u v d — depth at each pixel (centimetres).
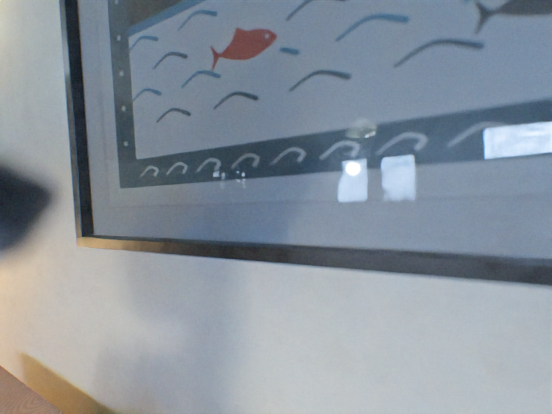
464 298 16.0
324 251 16.3
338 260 15.9
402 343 17.7
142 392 30.2
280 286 21.6
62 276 36.8
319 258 16.4
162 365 28.5
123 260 30.6
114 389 32.6
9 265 44.3
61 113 34.9
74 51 28.1
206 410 25.9
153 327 28.8
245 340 23.4
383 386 18.4
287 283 21.3
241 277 23.3
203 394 26.0
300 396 21.3
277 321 21.9
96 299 33.4
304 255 16.8
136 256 29.5
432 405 17.1
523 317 14.8
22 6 38.1
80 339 35.6
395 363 18.0
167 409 28.5
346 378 19.5
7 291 45.1
